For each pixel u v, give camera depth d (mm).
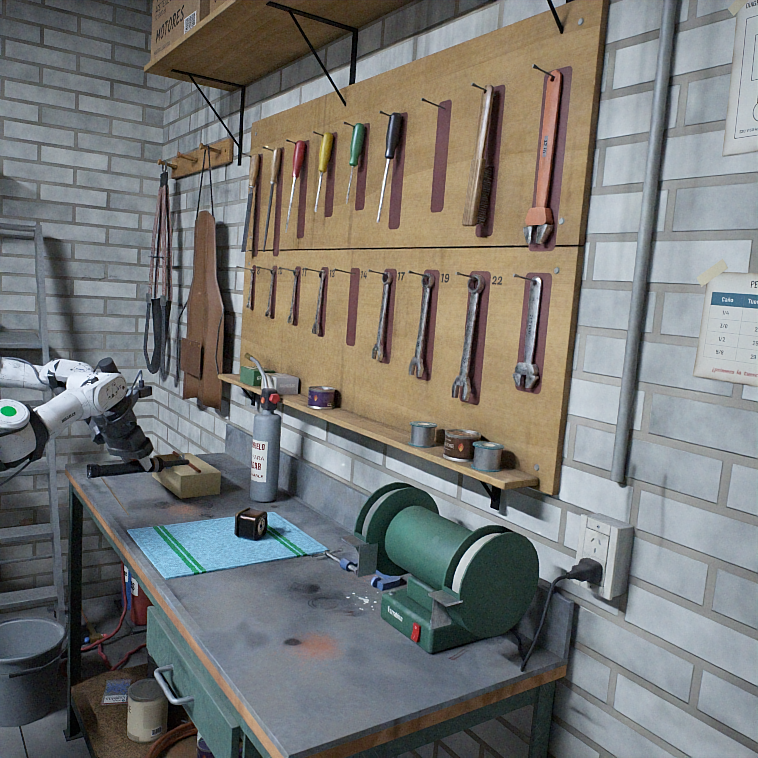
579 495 1161
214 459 2280
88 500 1829
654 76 1035
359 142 1638
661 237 1030
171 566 1404
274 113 2103
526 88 1226
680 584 1009
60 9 2725
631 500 1077
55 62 2743
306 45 1854
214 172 2514
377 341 1585
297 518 1764
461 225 1374
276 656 1102
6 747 2107
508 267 1268
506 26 1265
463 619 1059
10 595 2579
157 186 3032
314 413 1699
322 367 1837
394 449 1601
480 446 1225
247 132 2270
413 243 1504
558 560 1200
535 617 1208
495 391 1299
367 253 1653
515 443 1258
